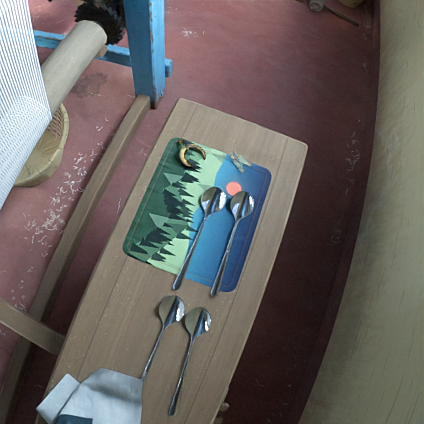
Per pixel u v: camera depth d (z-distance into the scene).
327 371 0.841
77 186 1.123
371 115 1.246
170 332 0.484
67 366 0.455
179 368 0.468
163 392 0.455
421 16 0.889
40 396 0.902
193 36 1.368
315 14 1.495
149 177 0.555
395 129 0.967
